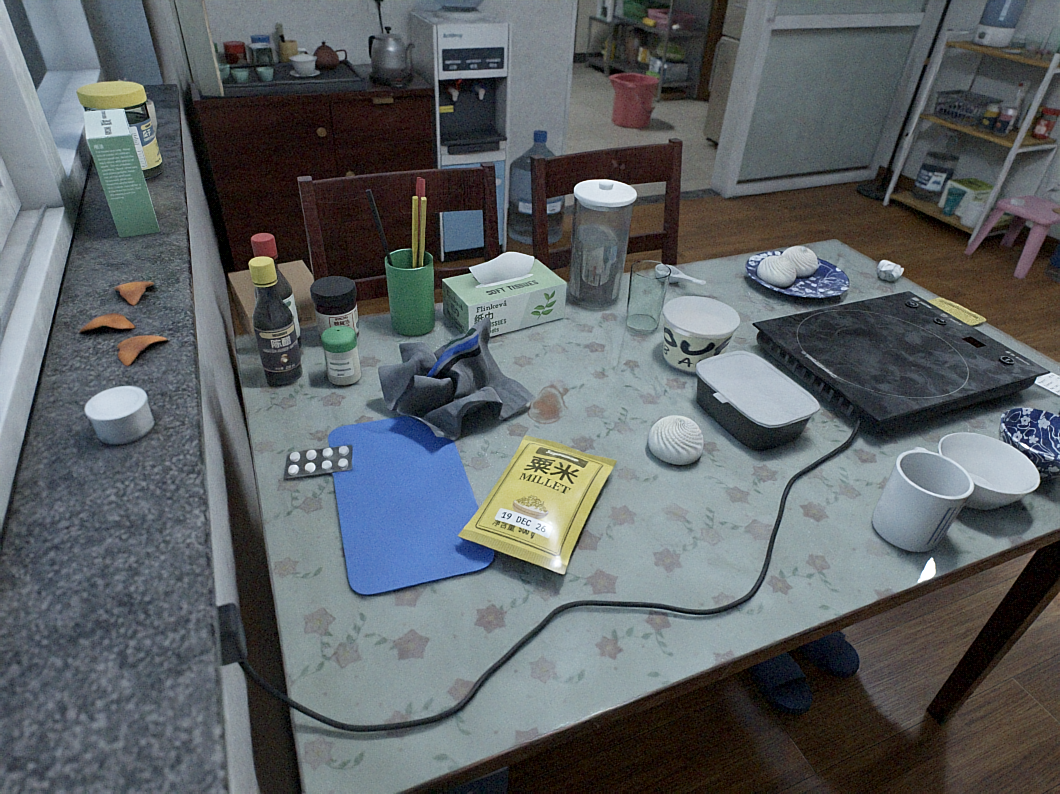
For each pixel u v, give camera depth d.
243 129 2.353
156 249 0.893
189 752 0.388
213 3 2.481
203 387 1.015
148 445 0.591
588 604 0.735
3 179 0.835
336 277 1.112
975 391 1.015
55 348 0.703
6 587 0.470
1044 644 1.600
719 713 1.433
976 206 3.421
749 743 1.385
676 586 0.770
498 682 0.669
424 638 0.704
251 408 0.993
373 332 1.172
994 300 2.992
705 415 1.024
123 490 0.548
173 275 0.838
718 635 0.721
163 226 0.951
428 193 1.481
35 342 0.674
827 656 1.500
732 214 3.668
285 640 0.696
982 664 1.304
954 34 3.356
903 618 1.642
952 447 0.913
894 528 0.812
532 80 3.095
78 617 0.454
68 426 0.607
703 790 1.308
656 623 0.730
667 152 1.690
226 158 2.384
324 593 0.743
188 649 0.439
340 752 0.609
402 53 2.480
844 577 0.790
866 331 1.143
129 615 0.457
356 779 0.592
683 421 0.918
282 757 0.989
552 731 0.634
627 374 1.102
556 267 1.688
